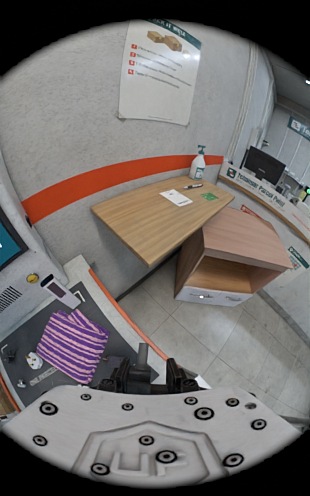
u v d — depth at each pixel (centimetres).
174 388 6.8
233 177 91.6
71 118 17.9
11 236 18.0
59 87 9.1
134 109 25.6
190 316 114.5
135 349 32.5
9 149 12.0
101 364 28.3
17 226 18.7
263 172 84.8
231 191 102.6
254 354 88.9
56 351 25.5
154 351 32.6
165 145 44.5
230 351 93.5
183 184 57.7
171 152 49.4
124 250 73.8
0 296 20.4
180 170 62.5
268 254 61.6
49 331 29.1
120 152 35.0
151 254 31.1
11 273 21.8
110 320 36.9
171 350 94.9
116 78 14.4
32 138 14.8
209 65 16.1
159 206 43.5
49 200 28.8
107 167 35.8
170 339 100.8
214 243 61.1
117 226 35.7
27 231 21.4
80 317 34.2
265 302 125.2
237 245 62.4
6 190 13.2
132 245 32.1
